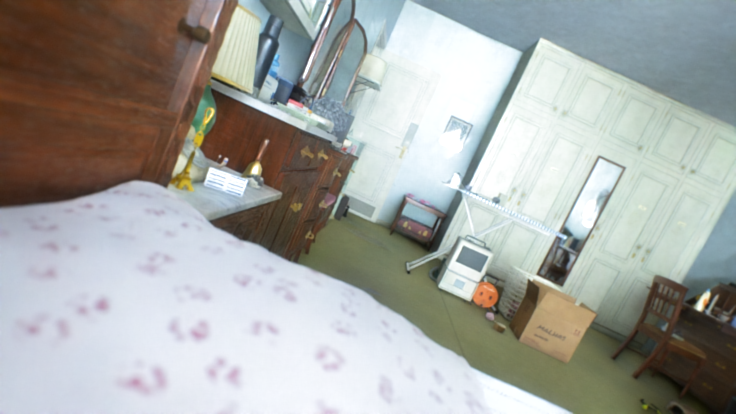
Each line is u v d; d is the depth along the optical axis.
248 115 1.301
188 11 0.600
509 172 4.900
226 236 0.468
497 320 3.456
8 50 0.375
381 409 0.273
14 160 0.406
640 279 4.958
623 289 4.995
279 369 0.251
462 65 5.379
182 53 0.631
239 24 1.011
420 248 5.259
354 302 0.443
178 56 0.624
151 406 0.190
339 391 0.264
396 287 3.088
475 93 5.412
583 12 3.811
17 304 0.216
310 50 2.288
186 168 0.808
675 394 3.688
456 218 5.005
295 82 2.409
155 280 0.283
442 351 0.495
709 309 3.756
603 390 2.872
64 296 0.238
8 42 0.372
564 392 2.493
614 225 4.898
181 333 0.244
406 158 5.565
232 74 1.019
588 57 4.643
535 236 4.975
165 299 0.267
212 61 0.671
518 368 2.547
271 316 0.299
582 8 3.756
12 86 0.369
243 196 0.976
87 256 0.291
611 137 4.790
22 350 0.189
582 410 2.338
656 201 4.845
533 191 4.911
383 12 4.152
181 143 0.692
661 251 4.912
